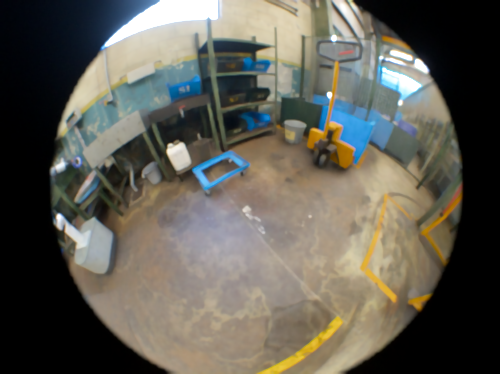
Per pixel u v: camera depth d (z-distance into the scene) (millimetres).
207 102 922
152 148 801
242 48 881
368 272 437
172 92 691
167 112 747
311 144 1294
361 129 954
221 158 1165
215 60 735
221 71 861
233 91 1283
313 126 1491
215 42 601
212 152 1251
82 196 327
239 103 1335
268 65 1006
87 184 371
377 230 624
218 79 1136
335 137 946
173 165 988
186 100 790
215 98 956
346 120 1056
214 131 1163
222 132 1246
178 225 760
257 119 1782
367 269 454
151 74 602
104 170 639
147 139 726
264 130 1601
